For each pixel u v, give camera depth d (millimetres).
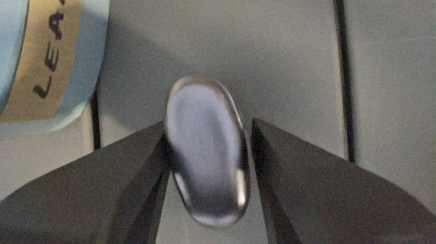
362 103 177
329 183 94
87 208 83
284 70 179
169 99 121
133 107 184
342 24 184
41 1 120
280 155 111
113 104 184
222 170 119
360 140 178
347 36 178
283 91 179
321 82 178
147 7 182
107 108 184
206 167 120
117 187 92
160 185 128
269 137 124
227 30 180
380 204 84
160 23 182
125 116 184
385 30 175
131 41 183
